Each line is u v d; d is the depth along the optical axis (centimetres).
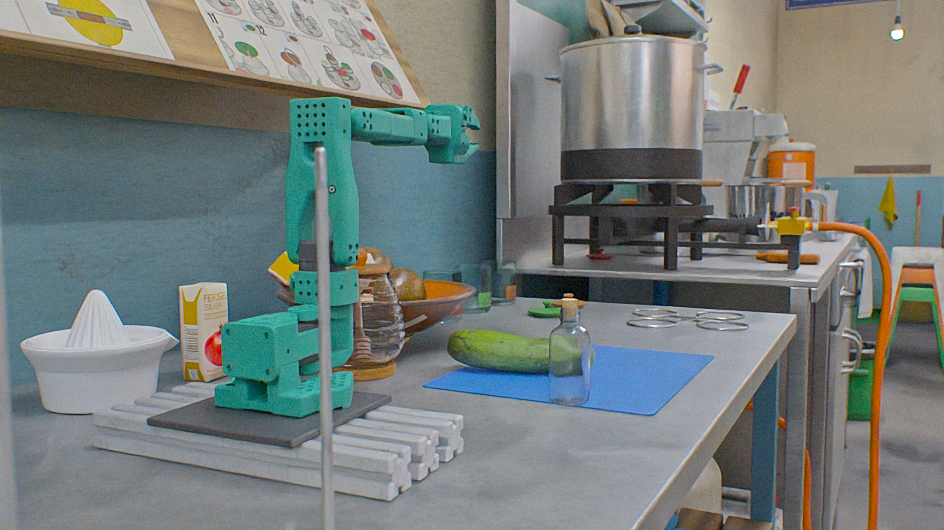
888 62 610.1
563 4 193.4
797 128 643.0
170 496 55.2
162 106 105.6
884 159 616.5
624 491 55.8
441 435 61.6
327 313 40.6
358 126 69.4
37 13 72.2
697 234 179.1
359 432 59.7
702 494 163.9
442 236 173.1
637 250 205.2
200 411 63.1
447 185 174.2
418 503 53.8
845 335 219.1
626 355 100.9
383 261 115.8
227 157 116.3
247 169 120.0
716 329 119.2
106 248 98.9
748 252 202.5
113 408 66.8
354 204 68.4
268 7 105.9
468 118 90.2
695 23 247.6
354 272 69.8
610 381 87.3
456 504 53.6
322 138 67.5
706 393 82.5
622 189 241.3
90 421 73.3
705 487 164.6
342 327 70.4
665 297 203.9
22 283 89.4
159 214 105.8
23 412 76.3
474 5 182.2
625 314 135.0
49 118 91.5
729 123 267.1
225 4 97.9
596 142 161.7
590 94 161.8
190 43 88.2
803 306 141.3
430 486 56.9
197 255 111.9
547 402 79.0
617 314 135.1
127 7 82.7
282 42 104.0
